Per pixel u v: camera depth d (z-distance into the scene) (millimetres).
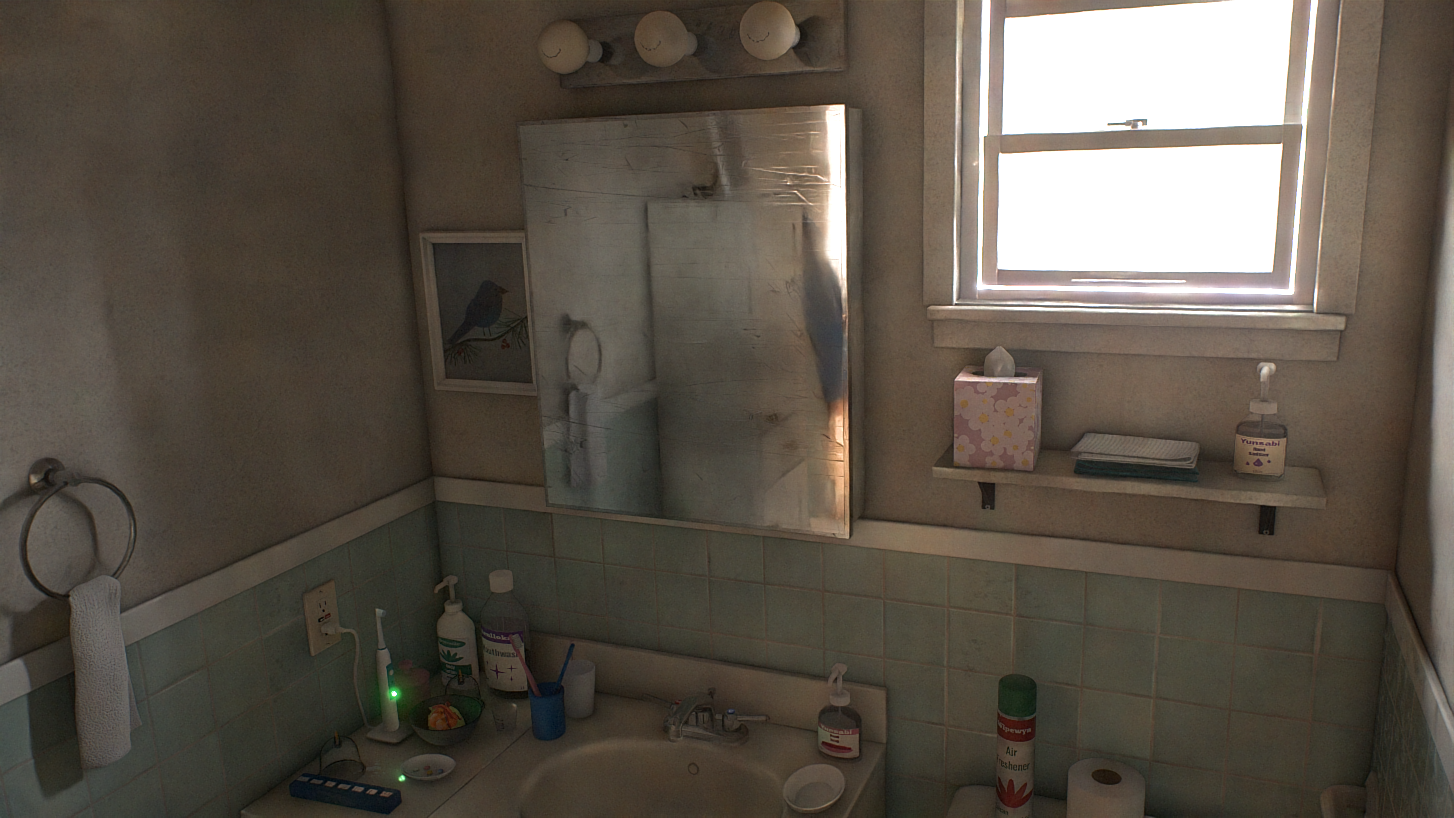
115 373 1533
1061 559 1720
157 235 1582
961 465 1623
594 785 1937
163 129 1581
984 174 1704
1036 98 1682
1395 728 1439
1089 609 1726
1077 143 1642
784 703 1961
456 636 2122
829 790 1763
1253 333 1541
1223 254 1606
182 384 1636
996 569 1771
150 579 1605
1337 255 1478
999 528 1759
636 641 2080
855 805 1745
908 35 1641
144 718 1603
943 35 1611
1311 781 1654
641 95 1830
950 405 1745
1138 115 1632
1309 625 1604
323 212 1876
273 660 1824
